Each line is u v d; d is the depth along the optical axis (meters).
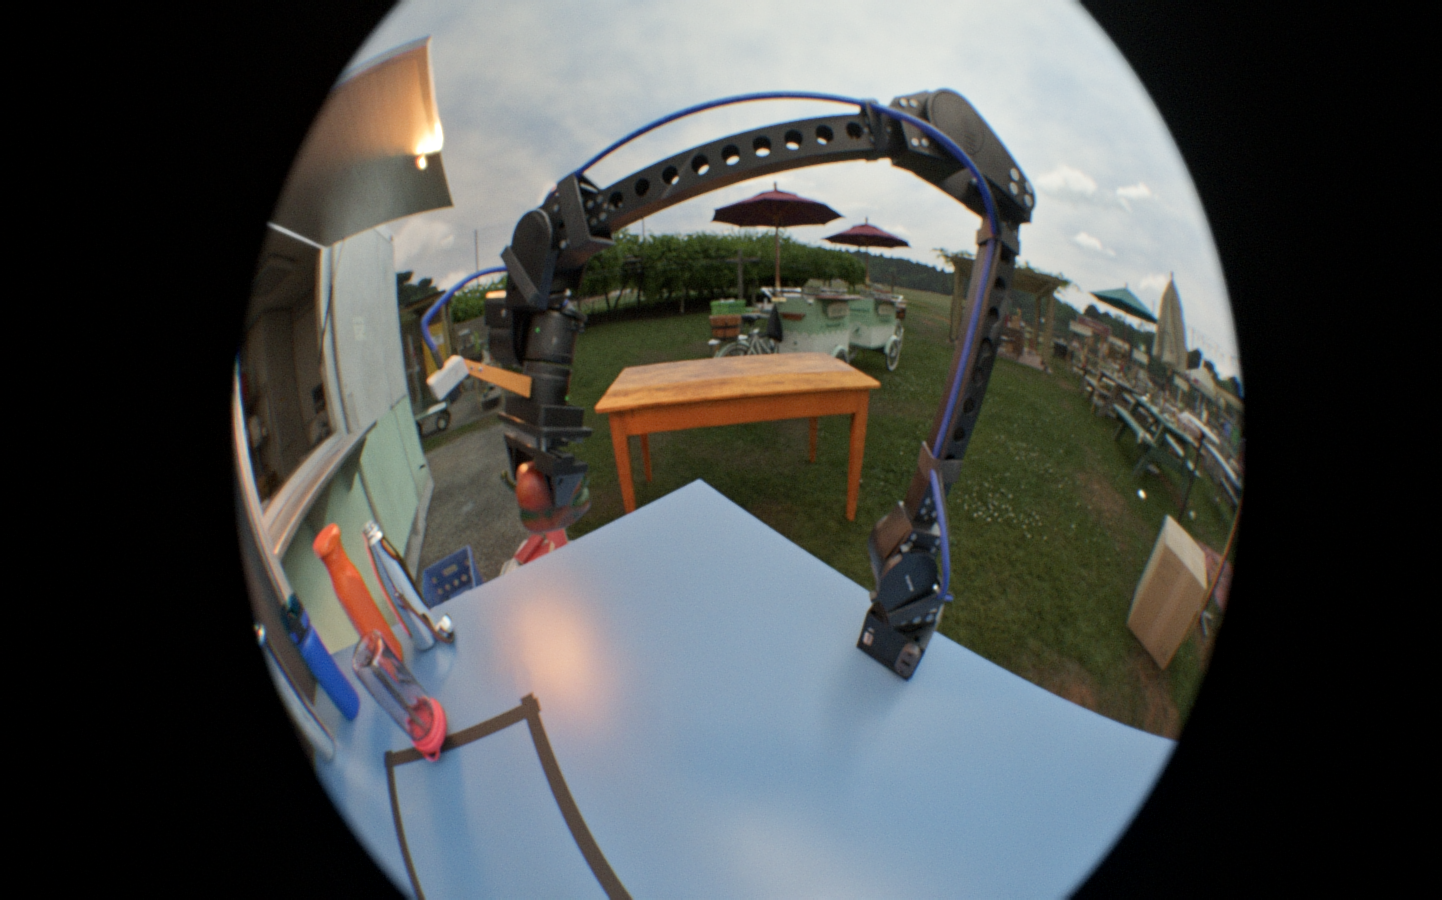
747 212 4.035
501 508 2.070
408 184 0.517
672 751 0.290
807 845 0.188
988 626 1.084
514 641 0.391
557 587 0.505
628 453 1.561
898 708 0.310
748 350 3.529
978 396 0.252
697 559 0.582
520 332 0.278
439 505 2.039
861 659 0.385
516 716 0.285
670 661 0.401
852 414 1.713
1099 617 0.794
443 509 1.994
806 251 10.701
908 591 0.311
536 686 0.334
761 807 0.232
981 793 0.172
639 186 0.249
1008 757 0.191
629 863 0.164
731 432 3.150
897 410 3.554
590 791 0.229
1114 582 0.893
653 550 0.603
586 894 0.116
